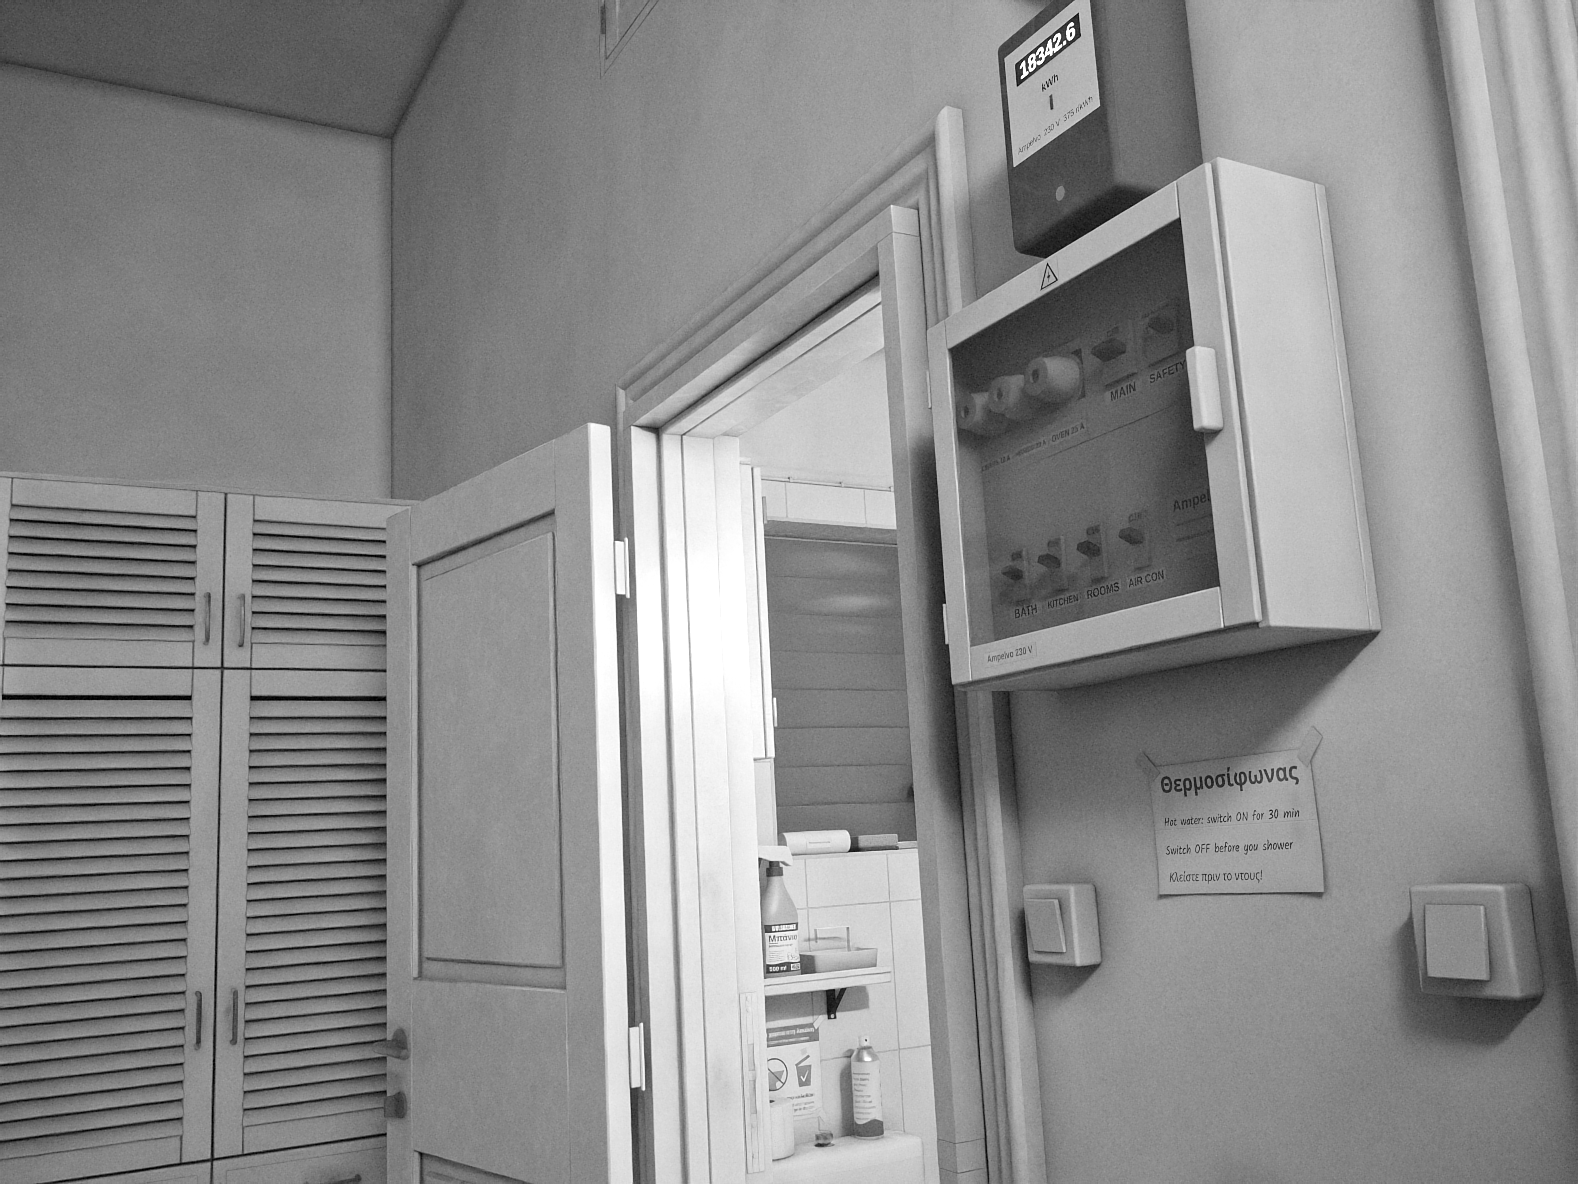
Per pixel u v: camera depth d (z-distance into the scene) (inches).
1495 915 34.10
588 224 96.00
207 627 112.30
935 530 56.73
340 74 139.01
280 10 128.13
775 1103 102.82
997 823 51.95
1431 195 37.83
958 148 56.90
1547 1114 33.96
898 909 115.47
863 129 64.24
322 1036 112.48
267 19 129.39
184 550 114.10
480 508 90.91
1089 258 42.89
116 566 111.17
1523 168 34.76
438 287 131.28
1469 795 36.12
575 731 80.14
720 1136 77.34
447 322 127.89
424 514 97.03
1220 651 41.29
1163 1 45.53
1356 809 39.15
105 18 127.95
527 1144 80.66
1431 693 37.22
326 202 147.11
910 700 55.88
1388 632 38.47
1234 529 37.29
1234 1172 42.48
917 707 55.42
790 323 68.18
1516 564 34.38
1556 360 33.83
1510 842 35.08
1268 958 41.67
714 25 79.12
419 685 96.86
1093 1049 48.19
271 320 142.07
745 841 81.90
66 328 132.47
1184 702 45.09
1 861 104.15
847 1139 107.01
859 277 63.04
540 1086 80.08
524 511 86.54
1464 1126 35.87
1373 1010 38.40
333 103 144.22
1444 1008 36.51
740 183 75.34
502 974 85.37
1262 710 42.25
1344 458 39.15
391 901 96.26
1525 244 34.68
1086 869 48.88
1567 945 33.69
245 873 111.66
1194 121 45.21
